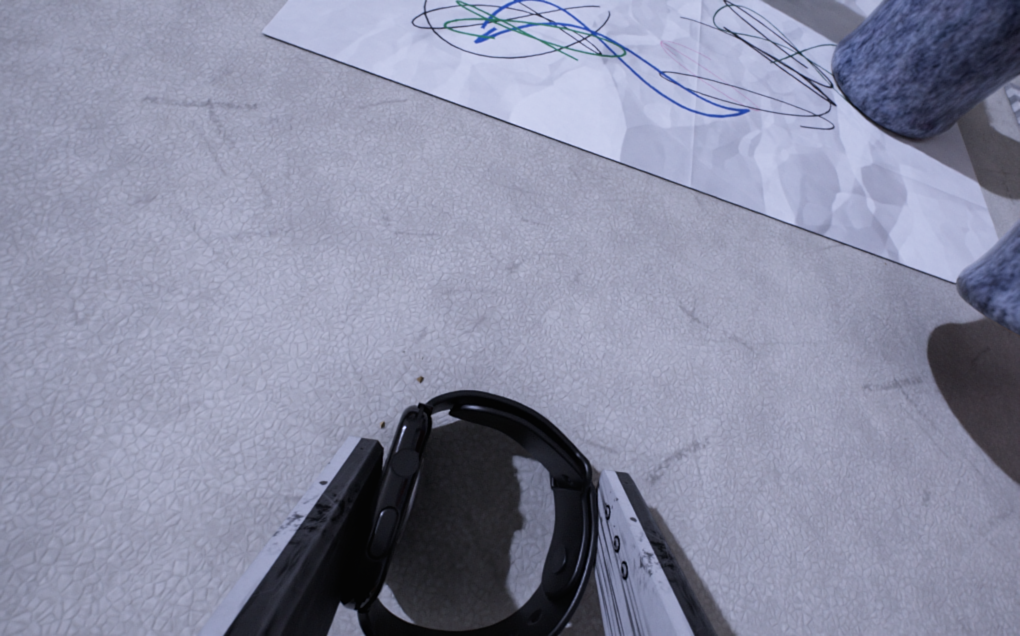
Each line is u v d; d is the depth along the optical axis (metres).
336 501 0.075
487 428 0.129
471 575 0.112
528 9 0.215
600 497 0.104
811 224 0.202
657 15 0.242
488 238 0.156
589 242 0.166
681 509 0.133
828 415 0.161
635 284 0.164
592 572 0.120
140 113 0.142
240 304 0.126
